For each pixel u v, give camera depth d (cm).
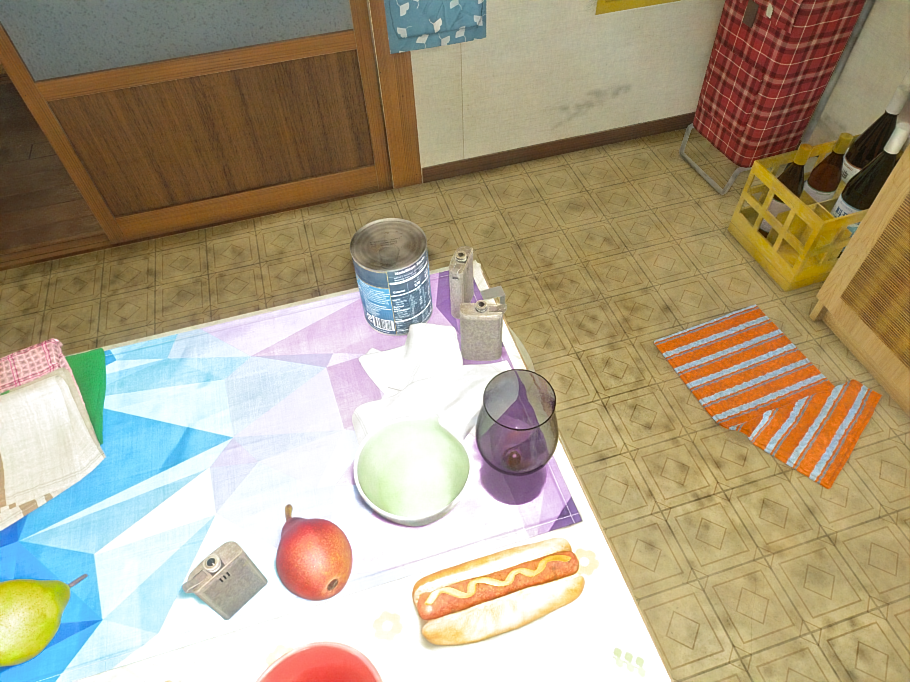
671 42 196.9
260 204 199.1
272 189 196.3
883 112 176.6
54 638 55.8
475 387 68.7
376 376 71.8
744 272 179.0
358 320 78.6
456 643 52.1
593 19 183.4
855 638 118.0
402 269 68.4
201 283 182.2
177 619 56.6
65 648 55.3
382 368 72.7
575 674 53.0
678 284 176.8
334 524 56.7
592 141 216.7
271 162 190.4
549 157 216.3
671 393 153.8
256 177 192.7
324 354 75.3
